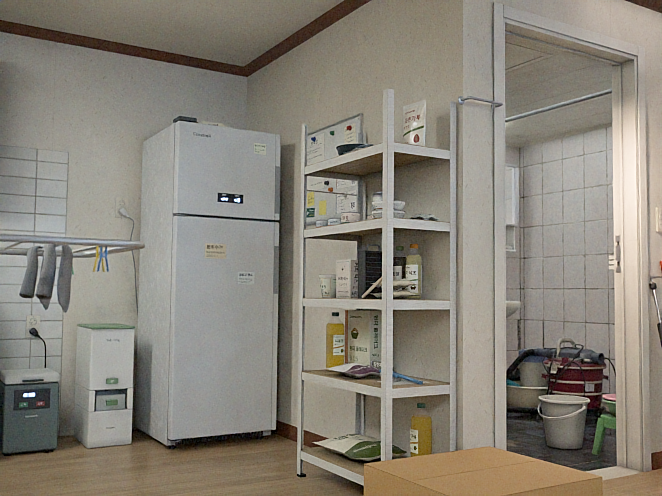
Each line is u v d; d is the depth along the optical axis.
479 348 2.819
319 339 3.732
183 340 3.644
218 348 3.741
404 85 3.176
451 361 2.780
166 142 3.845
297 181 4.015
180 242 3.659
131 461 3.403
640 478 3.189
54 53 4.054
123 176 4.227
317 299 3.073
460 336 2.790
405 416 3.072
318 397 3.717
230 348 3.777
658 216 3.452
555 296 5.581
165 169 3.841
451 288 2.797
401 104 3.189
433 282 2.946
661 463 3.380
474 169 2.848
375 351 3.119
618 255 3.446
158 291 3.860
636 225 3.369
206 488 2.948
